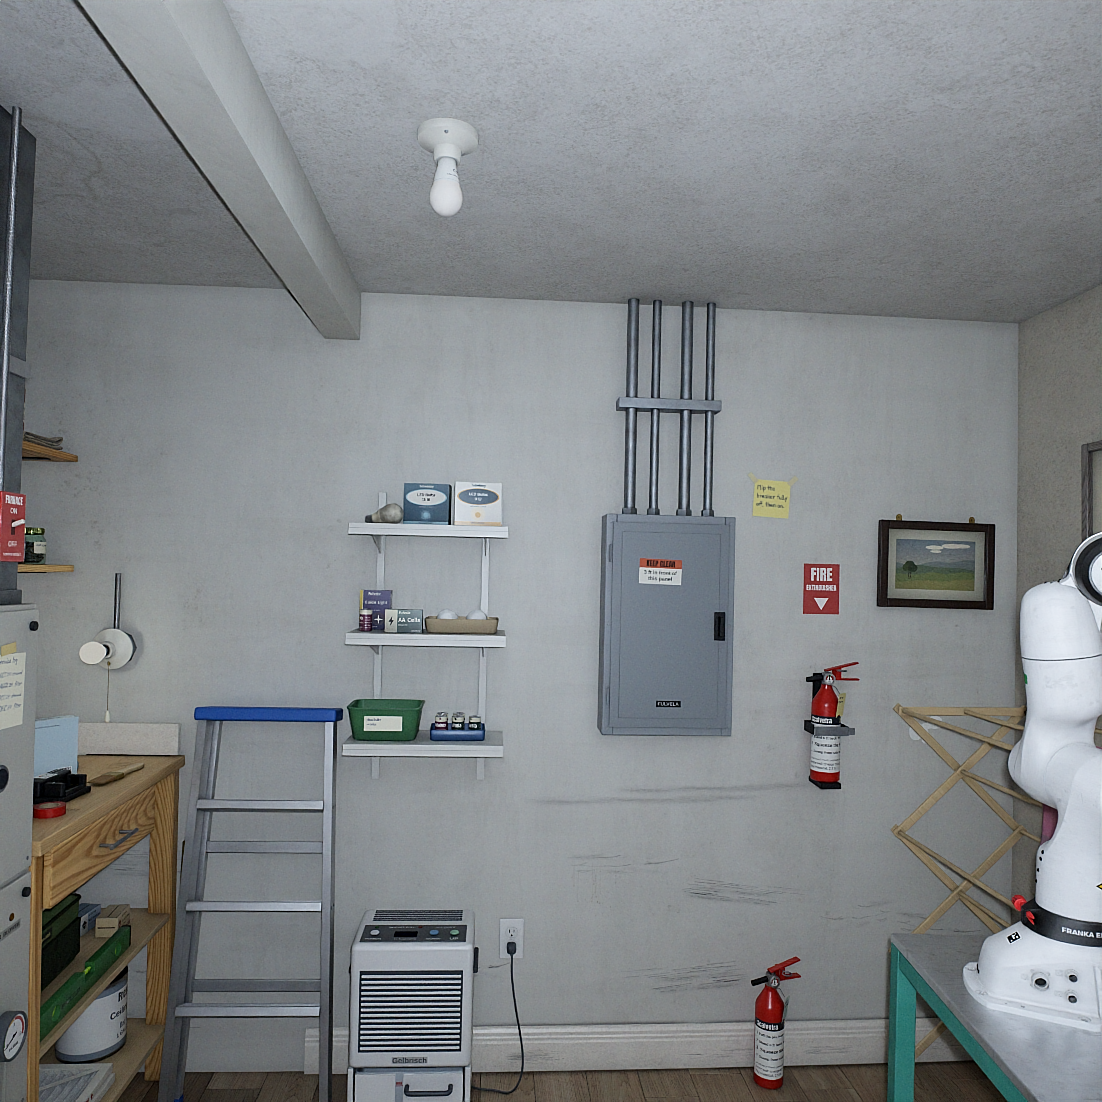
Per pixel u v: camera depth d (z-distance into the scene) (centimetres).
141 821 202.0
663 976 240.0
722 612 231.9
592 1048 236.8
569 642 240.1
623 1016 239.0
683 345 238.9
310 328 236.8
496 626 223.1
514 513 239.7
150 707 231.7
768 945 242.3
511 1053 235.2
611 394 242.3
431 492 226.5
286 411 235.9
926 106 137.1
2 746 142.3
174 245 205.3
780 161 157.0
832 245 196.3
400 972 206.9
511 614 239.1
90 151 158.4
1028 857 240.2
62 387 231.8
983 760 247.8
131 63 107.2
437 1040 207.1
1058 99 133.6
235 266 219.2
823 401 246.6
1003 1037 112.6
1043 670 121.6
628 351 237.9
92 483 231.9
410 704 233.2
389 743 216.8
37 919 158.7
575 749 239.6
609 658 230.3
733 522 233.4
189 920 217.1
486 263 213.5
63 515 231.1
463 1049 207.7
